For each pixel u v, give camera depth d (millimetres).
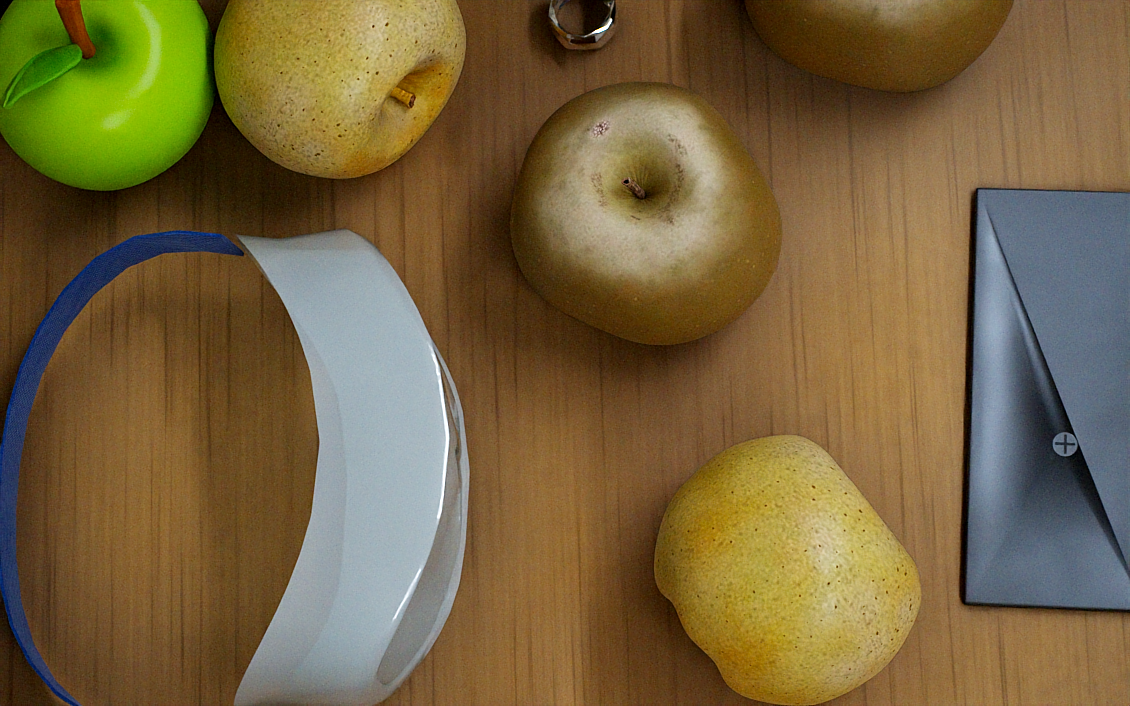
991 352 921
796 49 913
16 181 975
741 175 885
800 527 840
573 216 879
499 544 926
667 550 863
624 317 891
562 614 918
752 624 841
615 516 924
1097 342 918
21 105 914
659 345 937
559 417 934
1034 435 913
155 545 938
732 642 846
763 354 933
